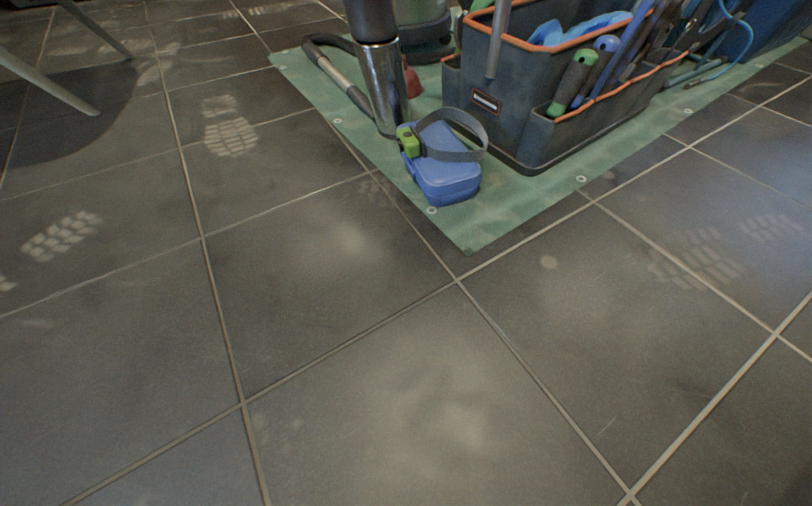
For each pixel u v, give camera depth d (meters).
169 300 0.368
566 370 0.318
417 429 0.286
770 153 0.538
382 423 0.289
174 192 0.483
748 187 0.485
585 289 0.375
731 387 0.308
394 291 0.375
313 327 0.347
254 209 0.460
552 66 0.361
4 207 0.464
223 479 0.264
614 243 0.418
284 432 0.285
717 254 0.407
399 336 0.340
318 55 0.711
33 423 0.290
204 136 0.577
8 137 0.577
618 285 0.379
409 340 0.337
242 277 0.387
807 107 0.632
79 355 0.329
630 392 0.305
